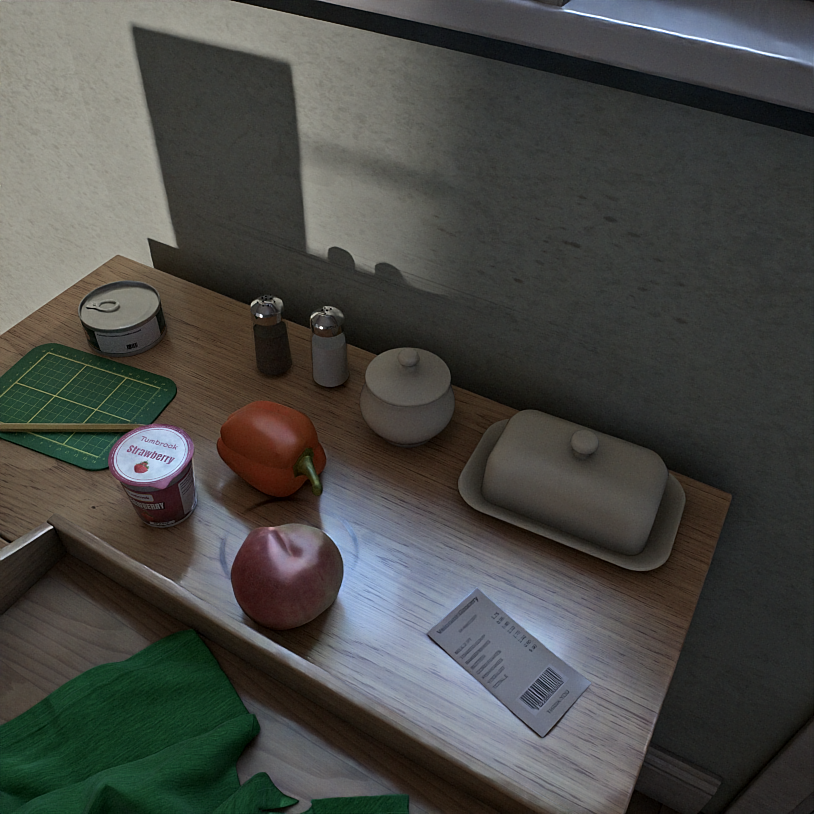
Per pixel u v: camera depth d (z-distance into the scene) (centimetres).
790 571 79.9
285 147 78.0
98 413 75.6
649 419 76.7
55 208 104.7
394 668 58.1
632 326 70.9
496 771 48.7
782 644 87.3
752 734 101.0
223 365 81.3
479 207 71.1
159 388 78.3
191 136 83.5
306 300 91.0
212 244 93.1
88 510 67.7
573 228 67.6
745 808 110.3
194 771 48.4
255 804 48.0
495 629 60.5
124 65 81.8
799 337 63.4
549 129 63.0
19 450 72.3
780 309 62.7
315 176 78.4
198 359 81.9
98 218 101.2
